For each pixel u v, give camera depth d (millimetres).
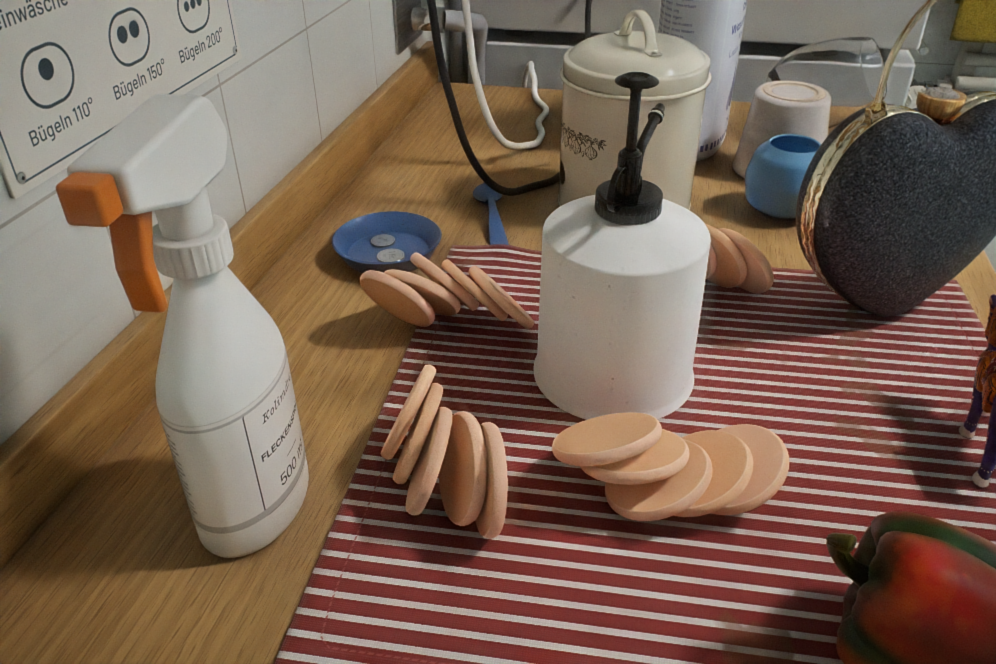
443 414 433
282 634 391
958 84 1485
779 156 694
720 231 596
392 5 898
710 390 534
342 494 465
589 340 481
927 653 323
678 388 512
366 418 518
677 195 708
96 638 391
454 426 442
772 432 453
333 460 488
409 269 657
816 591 406
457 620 395
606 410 505
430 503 457
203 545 429
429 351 573
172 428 376
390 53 910
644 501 431
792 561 421
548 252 479
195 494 399
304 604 403
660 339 477
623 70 643
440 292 556
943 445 490
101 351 495
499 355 568
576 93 673
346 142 788
